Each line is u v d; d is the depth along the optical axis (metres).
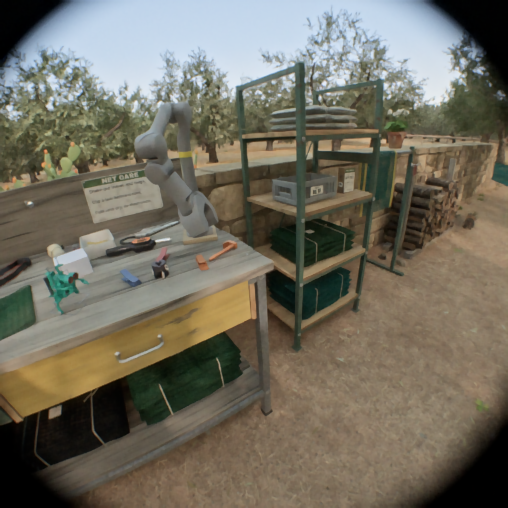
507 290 1.758
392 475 0.828
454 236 2.797
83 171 8.900
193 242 0.952
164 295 0.650
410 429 0.984
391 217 2.530
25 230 0.937
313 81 7.982
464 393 1.083
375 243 2.671
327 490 0.820
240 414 1.157
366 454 0.923
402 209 1.952
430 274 2.112
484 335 1.395
